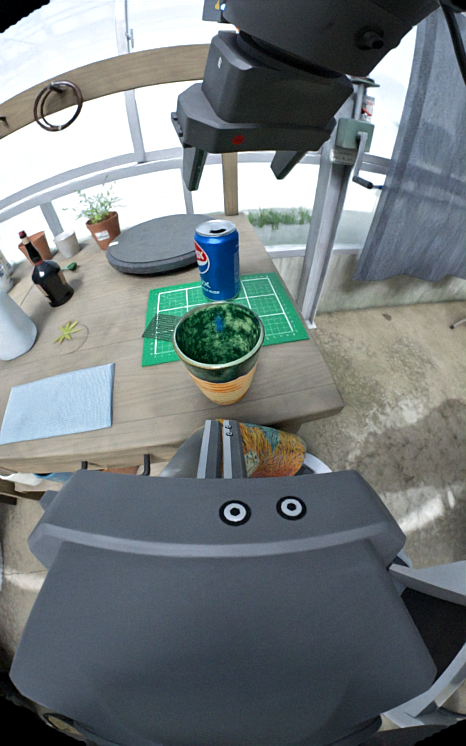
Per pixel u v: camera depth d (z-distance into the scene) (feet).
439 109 1.322
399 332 4.762
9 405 0.833
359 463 3.163
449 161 1.999
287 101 0.293
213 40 0.188
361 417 3.602
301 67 0.211
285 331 1.108
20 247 1.400
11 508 2.433
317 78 0.226
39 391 0.888
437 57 0.780
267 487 0.204
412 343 4.579
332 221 3.095
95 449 0.768
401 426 3.482
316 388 0.939
